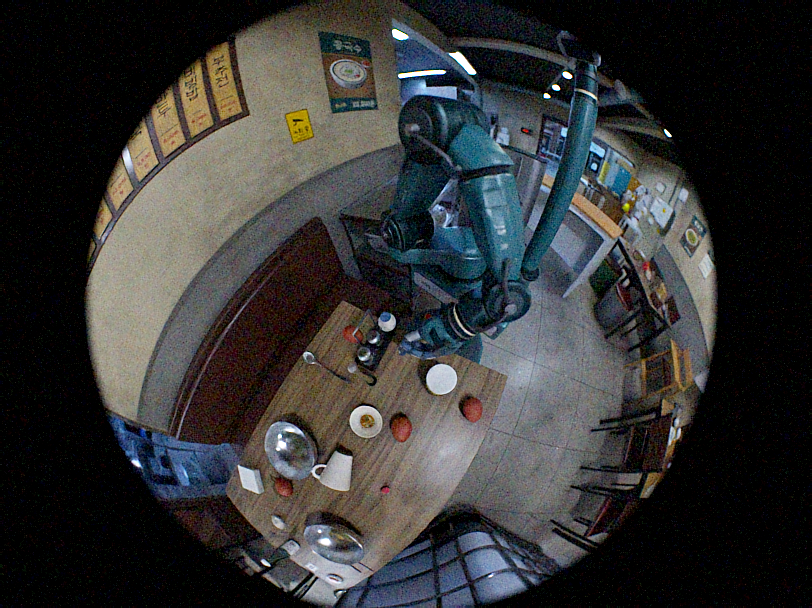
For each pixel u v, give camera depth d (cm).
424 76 184.7
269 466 33.9
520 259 16.9
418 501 29.9
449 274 42.3
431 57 91.0
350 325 60.2
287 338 91.1
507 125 244.0
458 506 58.4
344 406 49.1
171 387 26.5
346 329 58.2
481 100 197.6
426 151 15.1
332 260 99.0
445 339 26.7
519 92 149.6
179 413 25.7
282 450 37.4
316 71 28.4
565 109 114.1
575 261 133.2
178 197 19.8
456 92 201.7
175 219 22.3
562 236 139.7
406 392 50.8
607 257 114.1
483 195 14.3
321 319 99.6
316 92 38.7
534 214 166.5
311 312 103.5
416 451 40.1
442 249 36.7
